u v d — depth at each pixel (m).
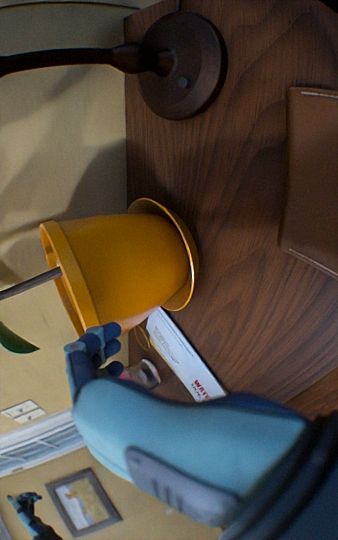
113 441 0.065
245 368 0.230
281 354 0.175
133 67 0.116
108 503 1.159
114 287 0.193
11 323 0.388
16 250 0.304
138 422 0.063
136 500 1.190
